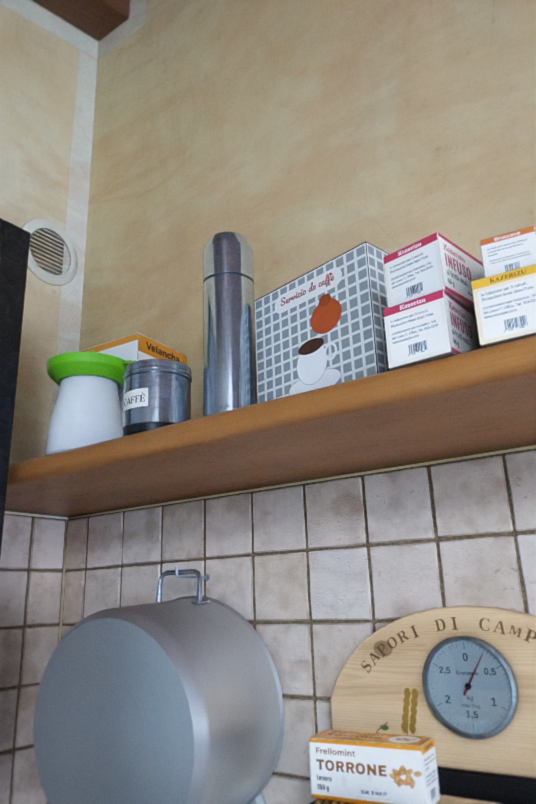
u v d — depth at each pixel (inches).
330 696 35.56
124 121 61.81
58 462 35.60
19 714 45.78
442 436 30.10
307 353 31.26
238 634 36.96
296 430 28.18
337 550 37.39
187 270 51.34
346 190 43.62
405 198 40.64
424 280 25.04
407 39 43.56
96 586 48.61
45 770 34.97
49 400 53.79
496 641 30.35
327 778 28.16
